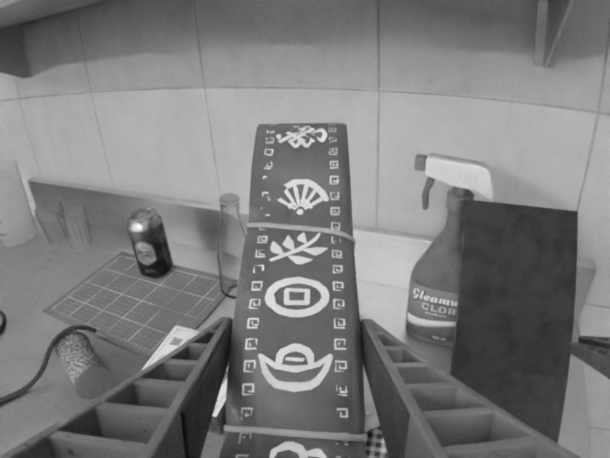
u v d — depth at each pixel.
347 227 0.195
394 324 0.631
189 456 0.093
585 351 0.339
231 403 0.143
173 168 0.806
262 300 0.165
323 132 0.222
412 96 0.565
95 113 0.824
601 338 0.344
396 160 0.620
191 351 0.134
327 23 0.561
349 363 0.149
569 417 0.448
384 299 0.685
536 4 0.443
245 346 0.153
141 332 0.636
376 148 0.624
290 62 0.611
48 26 0.762
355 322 0.160
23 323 0.659
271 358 0.150
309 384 0.144
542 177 0.542
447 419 0.090
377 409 0.126
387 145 0.615
